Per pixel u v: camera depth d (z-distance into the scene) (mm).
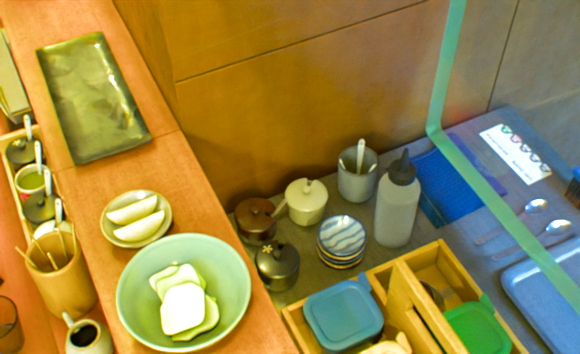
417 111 1247
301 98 1083
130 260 874
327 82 1085
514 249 1115
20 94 1327
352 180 1126
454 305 1047
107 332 1082
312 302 957
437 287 1067
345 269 1100
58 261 1147
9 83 1326
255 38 955
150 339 768
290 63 1019
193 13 880
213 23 905
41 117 1037
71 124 1010
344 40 1036
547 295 1064
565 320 1037
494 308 984
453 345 808
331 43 1028
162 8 854
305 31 988
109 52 1107
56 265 1151
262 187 1199
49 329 1173
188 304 794
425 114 1265
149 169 969
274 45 980
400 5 1037
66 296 1092
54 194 1241
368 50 1075
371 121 1206
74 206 929
